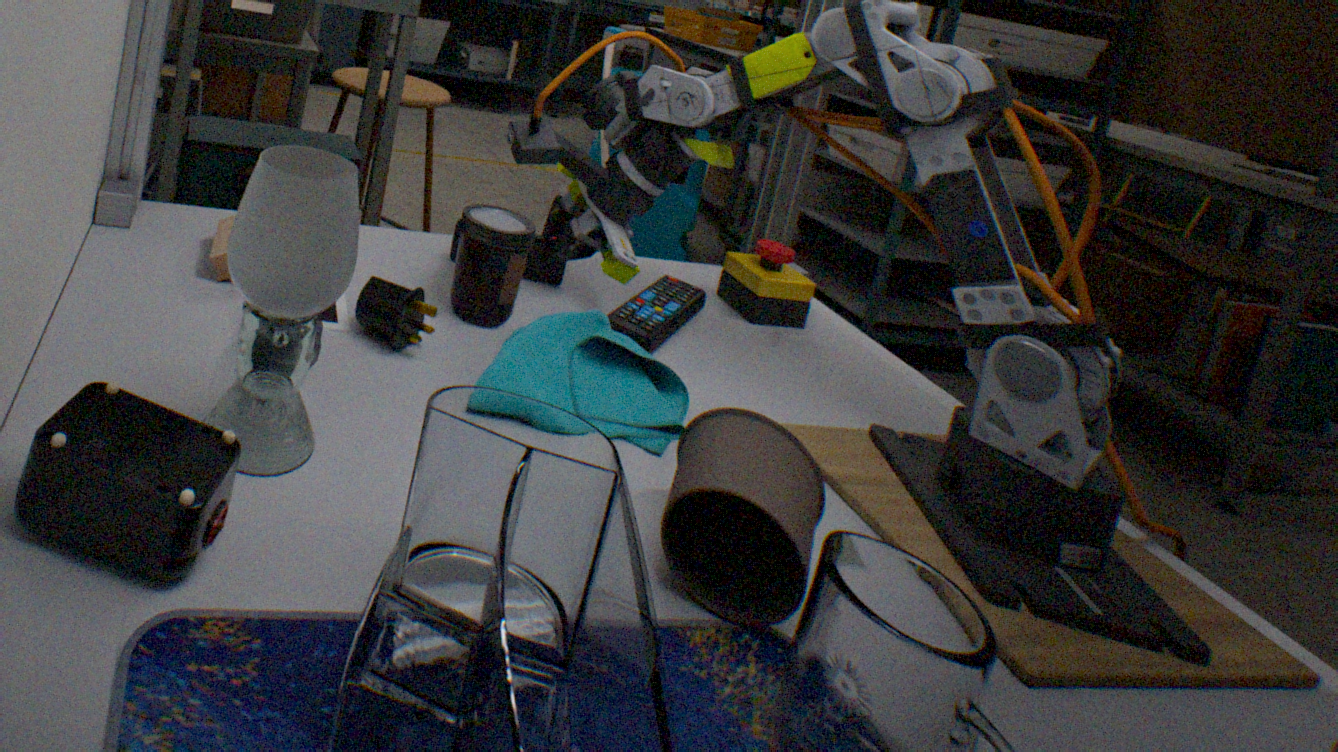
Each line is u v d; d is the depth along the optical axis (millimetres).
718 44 3616
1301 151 2039
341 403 604
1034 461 552
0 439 502
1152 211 4941
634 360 722
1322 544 2003
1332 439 2155
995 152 2738
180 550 414
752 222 1032
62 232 634
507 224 775
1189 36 2307
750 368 782
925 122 623
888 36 643
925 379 837
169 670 374
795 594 453
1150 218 4602
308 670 387
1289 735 463
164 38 849
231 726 355
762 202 1026
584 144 4722
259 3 2477
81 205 721
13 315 491
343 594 437
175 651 384
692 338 822
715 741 390
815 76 696
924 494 598
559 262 884
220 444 463
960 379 2546
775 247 911
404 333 686
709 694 415
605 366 708
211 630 398
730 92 749
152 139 2306
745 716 407
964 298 592
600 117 862
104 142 816
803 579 444
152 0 850
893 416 742
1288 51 2094
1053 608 504
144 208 886
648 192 818
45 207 538
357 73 2220
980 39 2386
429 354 697
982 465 573
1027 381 557
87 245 776
